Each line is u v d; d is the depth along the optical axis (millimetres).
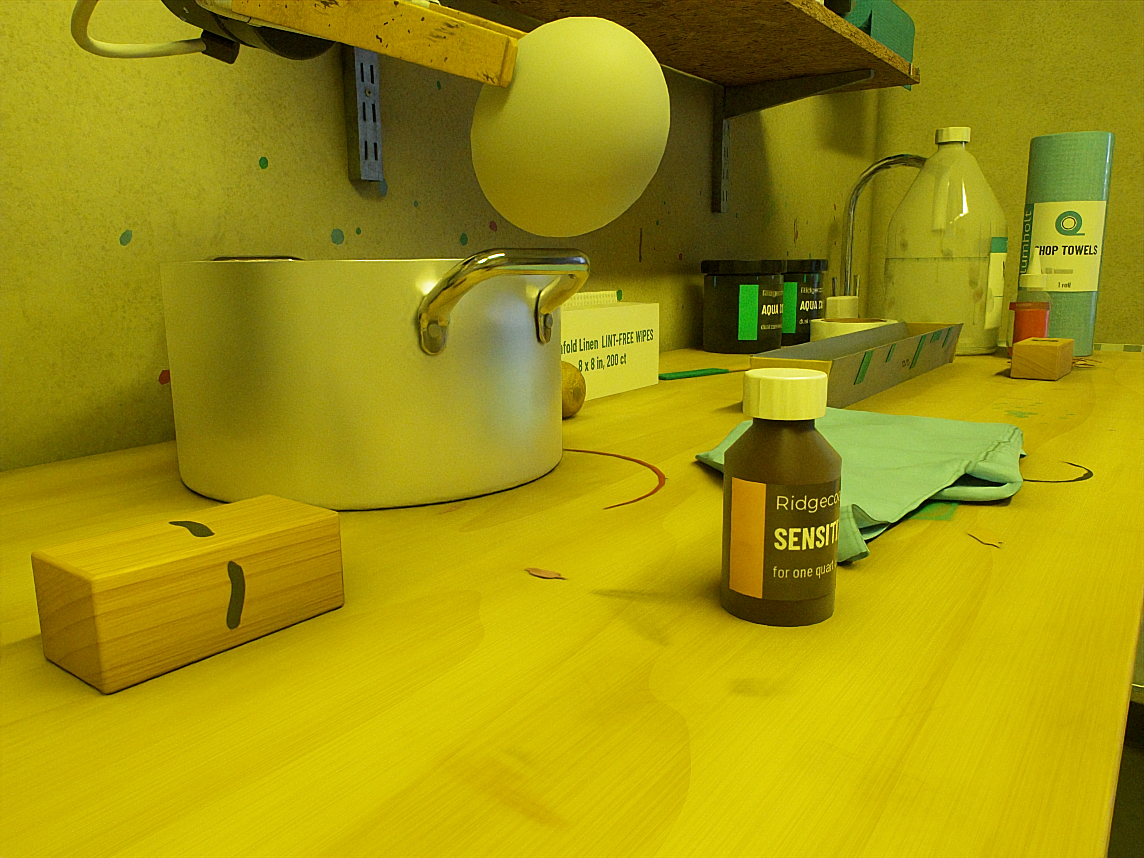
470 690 270
